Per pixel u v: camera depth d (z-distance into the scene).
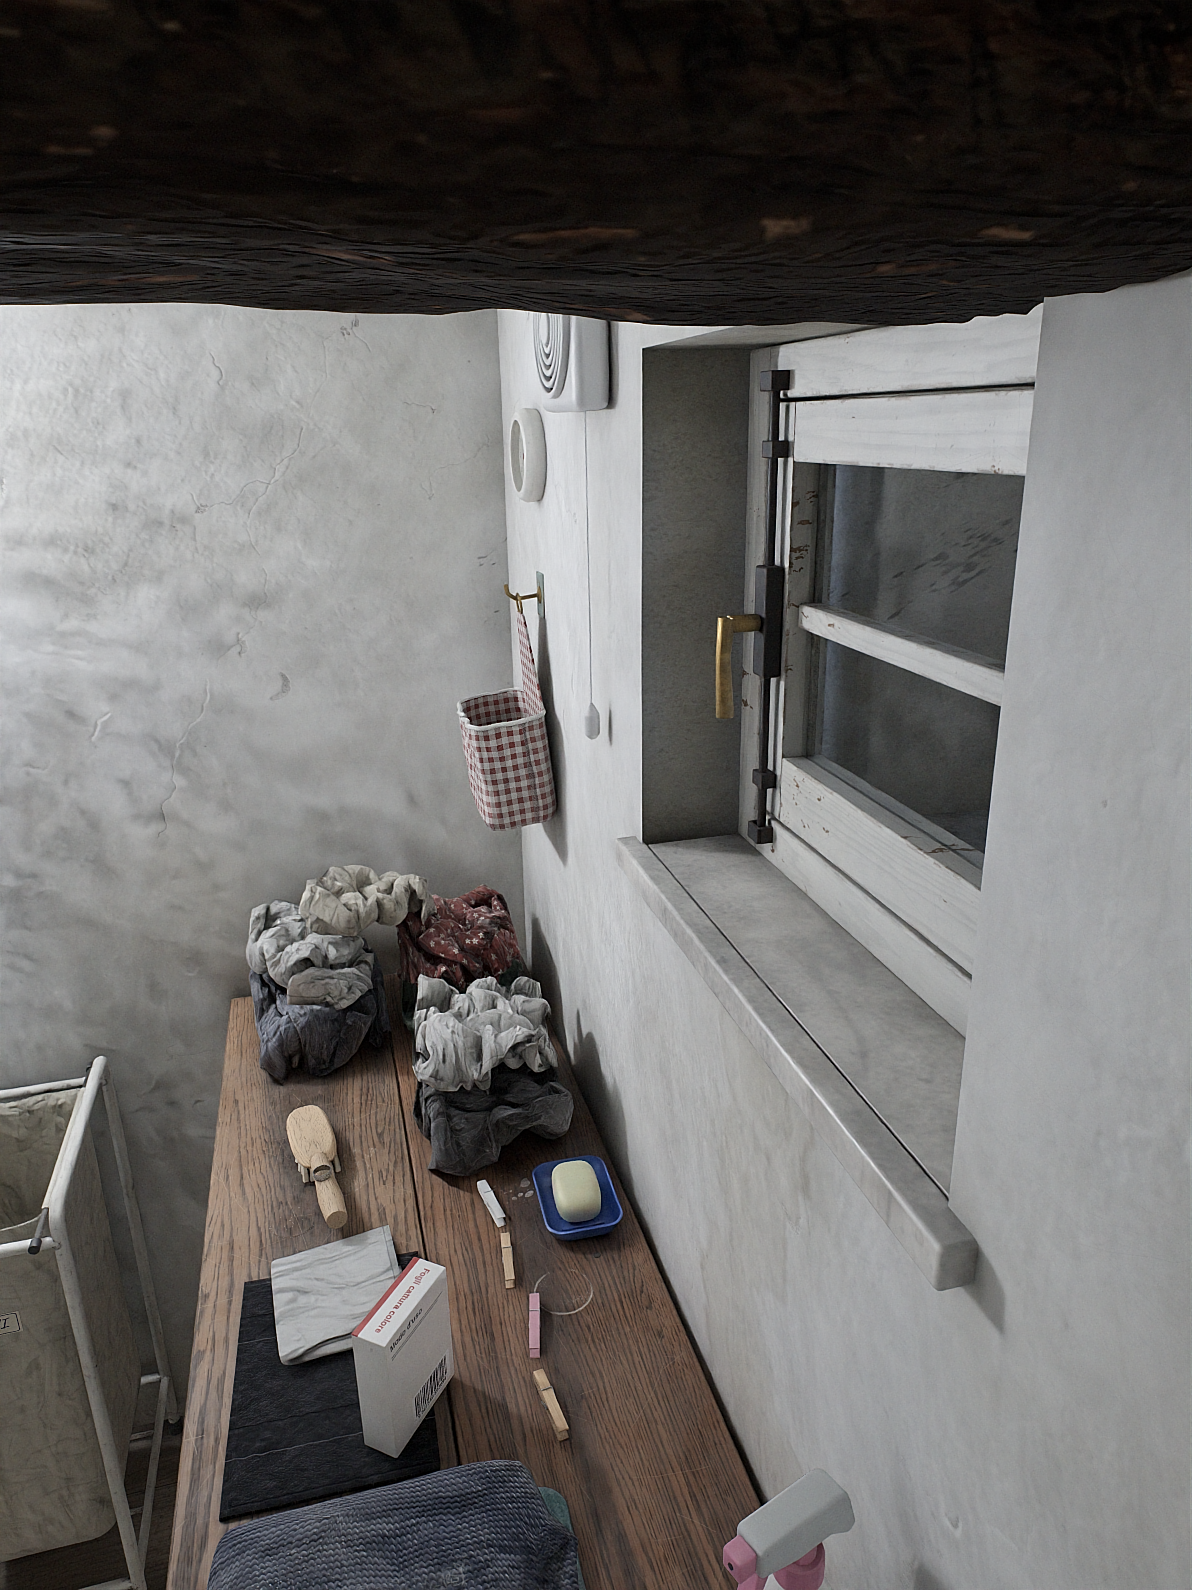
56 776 1.566
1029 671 0.464
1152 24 0.278
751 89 0.269
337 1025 1.523
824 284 0.360
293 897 1.722
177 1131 1.796
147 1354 1.914
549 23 0.244
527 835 1.736
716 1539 0.877
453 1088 1.286
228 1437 0.970
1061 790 0.452
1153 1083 0.418
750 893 0.963
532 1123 1.291
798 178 0.294
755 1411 0.925
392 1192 1.284
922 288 0.373
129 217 0.271
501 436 1.585
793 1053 0.719
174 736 1.594
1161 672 0.392
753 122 0.275
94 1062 1.655
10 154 0.245
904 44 0.268
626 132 0.269
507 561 1.644
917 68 0.273
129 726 1.572
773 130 0.278
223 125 0.249
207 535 1.521
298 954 1.478
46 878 1.609
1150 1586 0.451
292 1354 1.037
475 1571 0.772
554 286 0.383
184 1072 1.766
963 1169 0.558
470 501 1.602
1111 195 0.312
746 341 0.879
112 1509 1.570
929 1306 0.609
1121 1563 0.468
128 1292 1.865
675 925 0.928
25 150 0.245
